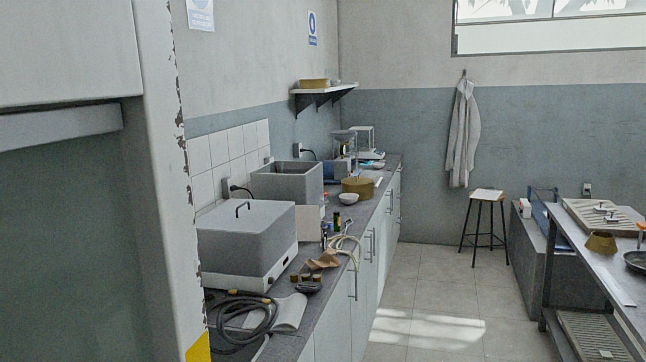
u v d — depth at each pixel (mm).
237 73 2038
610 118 3430
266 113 2383
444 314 2925
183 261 440
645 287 1542
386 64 3804
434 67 3700
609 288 1545
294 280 1568
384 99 3887
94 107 350
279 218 1579
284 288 1532
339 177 2921
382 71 3829
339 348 1773
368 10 3731
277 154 2561
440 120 3798
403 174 4013
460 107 3616
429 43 3662
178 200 428
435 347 2580
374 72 3851
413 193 4033
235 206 1709
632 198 3531
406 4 3635
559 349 2244
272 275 1532
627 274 1642
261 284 1461
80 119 337
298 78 2874
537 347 2544
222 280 1503
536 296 2755
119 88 346
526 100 3566
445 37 3616
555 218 2286
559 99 3497
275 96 2500
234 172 2023
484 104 3664
